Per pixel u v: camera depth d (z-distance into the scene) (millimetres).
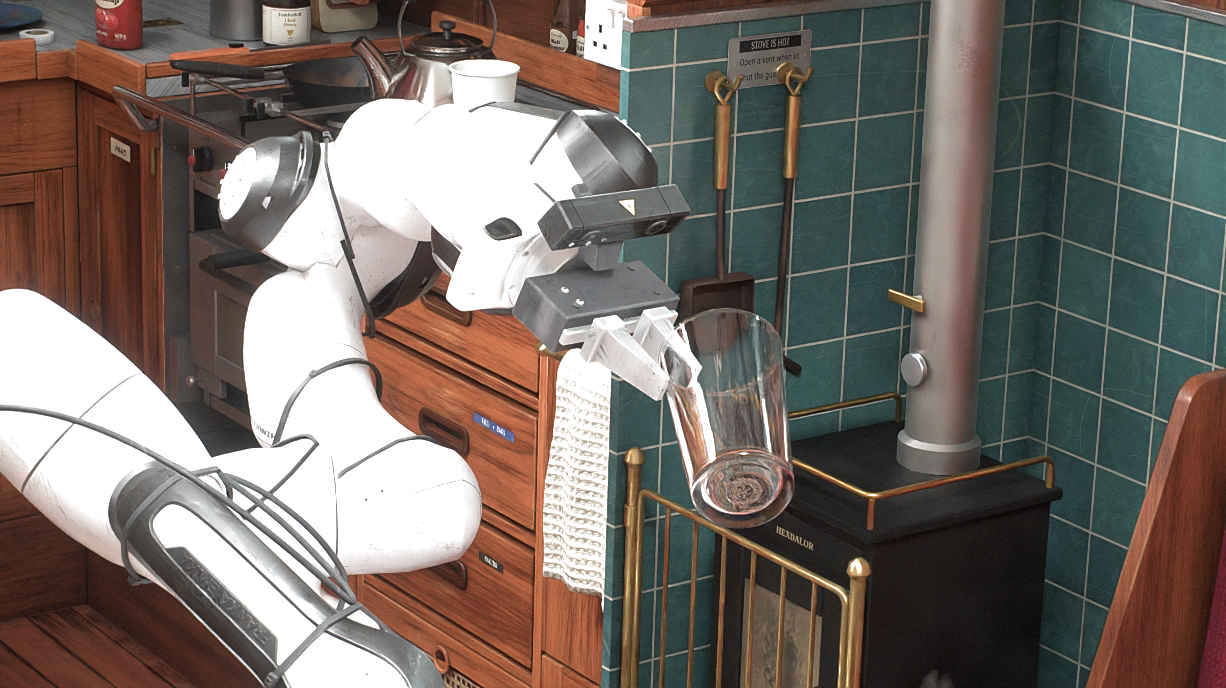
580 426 3330
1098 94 3020
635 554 2876
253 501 1860
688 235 2844
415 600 3865
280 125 4242
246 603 1821
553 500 3410
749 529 2841
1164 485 2716
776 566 2790
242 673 4306
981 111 2734
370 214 2593
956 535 2748
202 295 4273
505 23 4534
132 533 1841
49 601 4692
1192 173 2928
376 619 1847
